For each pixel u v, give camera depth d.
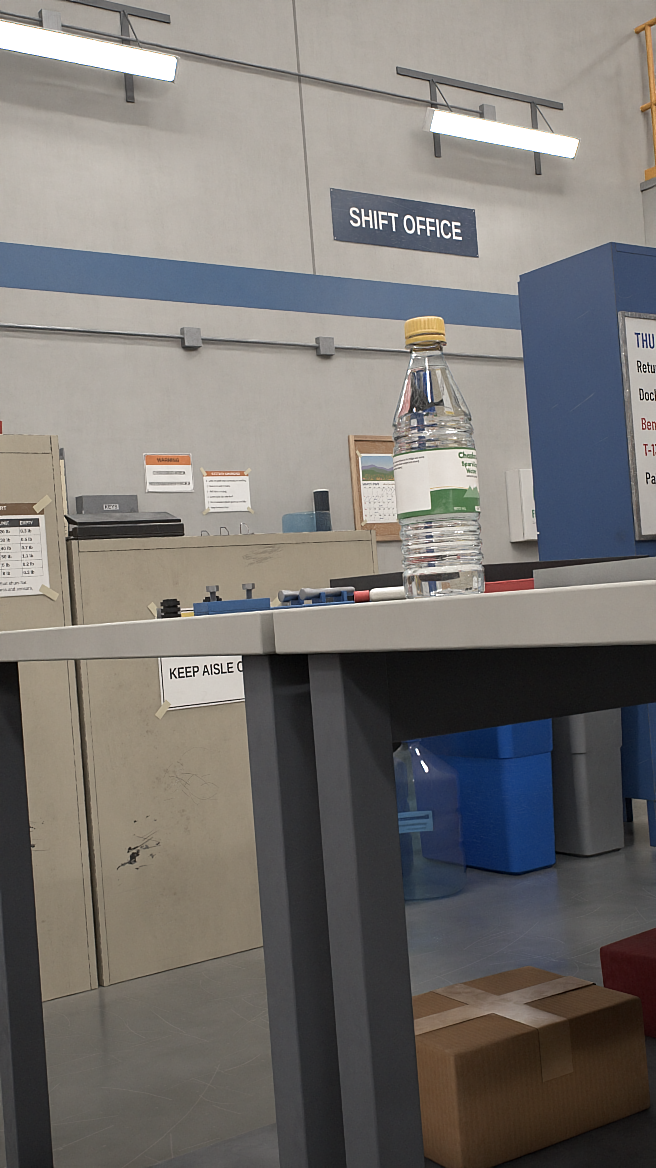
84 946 3.105
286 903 1.063
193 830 3.289
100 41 6.509
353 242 7.578
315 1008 1.072
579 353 4.432
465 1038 1.550
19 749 1.614
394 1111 0.989
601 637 0.741
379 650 0.913
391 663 1.019
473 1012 1.642
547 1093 1.566
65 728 3.108
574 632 0.758
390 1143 0.985
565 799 4.223
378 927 0.989
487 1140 1.515
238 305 7.104
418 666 1.035
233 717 3.374
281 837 1.063
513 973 1.802
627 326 4.296
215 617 1.095
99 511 6.476
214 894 3.313
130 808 3.193
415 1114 1.000
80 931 3.102
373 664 1.000
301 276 7.355
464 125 7.869
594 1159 1.521
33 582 3.079
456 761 4.167
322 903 1.081
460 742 4.136
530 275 4.602
